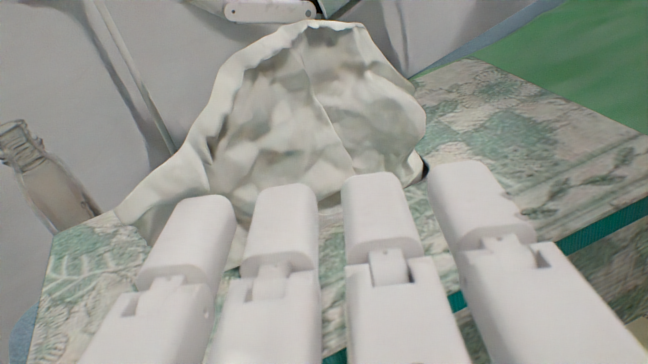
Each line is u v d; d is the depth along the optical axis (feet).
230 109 0.476
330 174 0.607
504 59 1.413
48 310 0.655
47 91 1.150
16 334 1.044
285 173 0.587
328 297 0.537
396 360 0.185
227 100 0.476
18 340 1.026
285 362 0.194
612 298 0.631
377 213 0.295
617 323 0.187
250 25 1.370
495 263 0.232
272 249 0.277
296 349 0.200
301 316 0.220
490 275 0.225
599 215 0.524
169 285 0.274
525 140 0.662
